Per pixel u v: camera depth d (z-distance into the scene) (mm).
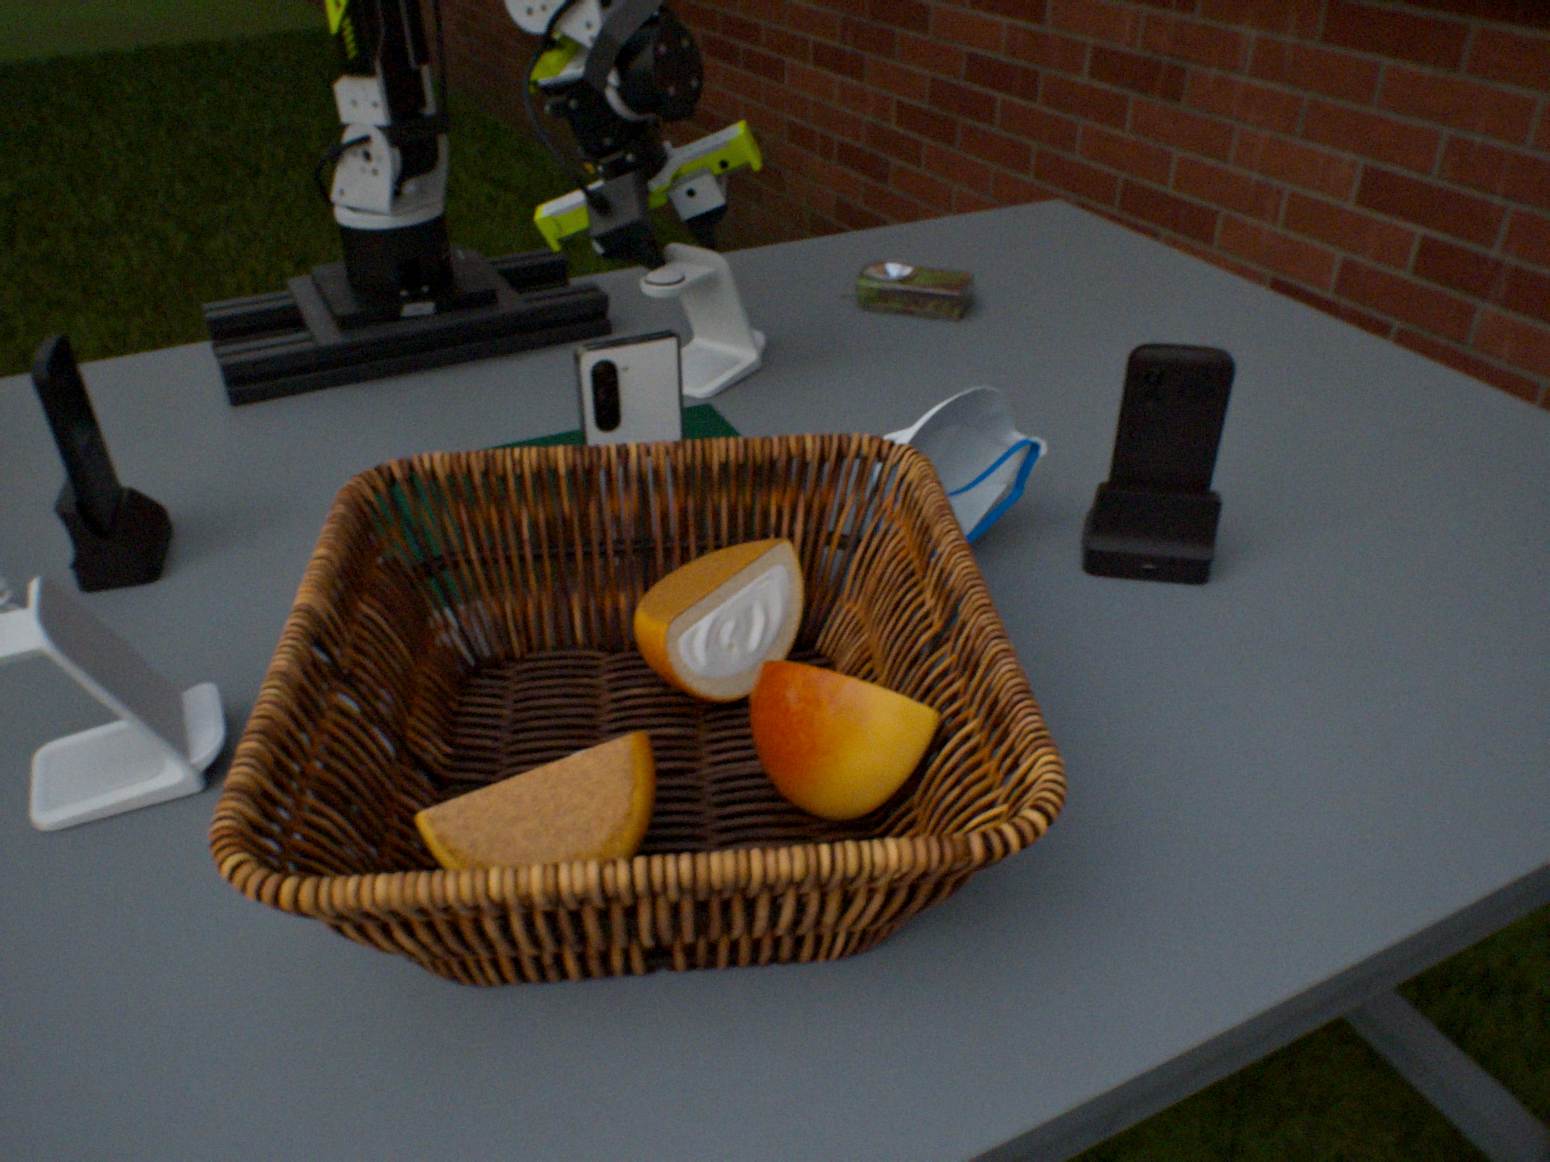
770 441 745
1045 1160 544
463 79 5971
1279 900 597
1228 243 2236
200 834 637
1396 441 1000
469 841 550
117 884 608
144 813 650
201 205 4515
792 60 3350
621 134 943
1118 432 794
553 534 749
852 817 602
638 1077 519
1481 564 846
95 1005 548
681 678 672
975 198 2833
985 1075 519
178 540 880
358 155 1056
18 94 6197
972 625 600
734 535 756
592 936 503
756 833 622
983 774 554
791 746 588
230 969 565
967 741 588
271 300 1168
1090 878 610
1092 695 730
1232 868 615
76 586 831
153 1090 512
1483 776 668
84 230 4295
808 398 1069
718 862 461
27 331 3548
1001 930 584
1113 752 688
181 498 931
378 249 1088
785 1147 492
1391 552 859
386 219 1074
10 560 859
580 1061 525
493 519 741
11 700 729
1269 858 620
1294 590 820
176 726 666
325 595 621
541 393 1080
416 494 736
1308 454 981
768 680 604
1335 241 2039
